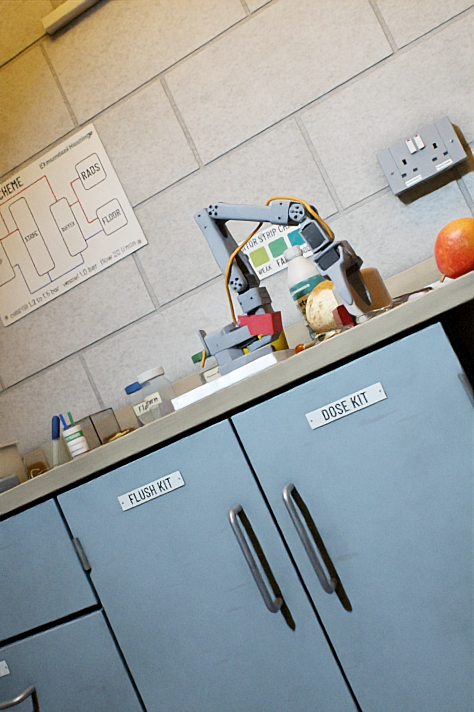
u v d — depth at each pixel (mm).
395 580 923
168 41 1494
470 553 891
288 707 980
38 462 1633
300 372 937
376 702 941
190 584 1015
